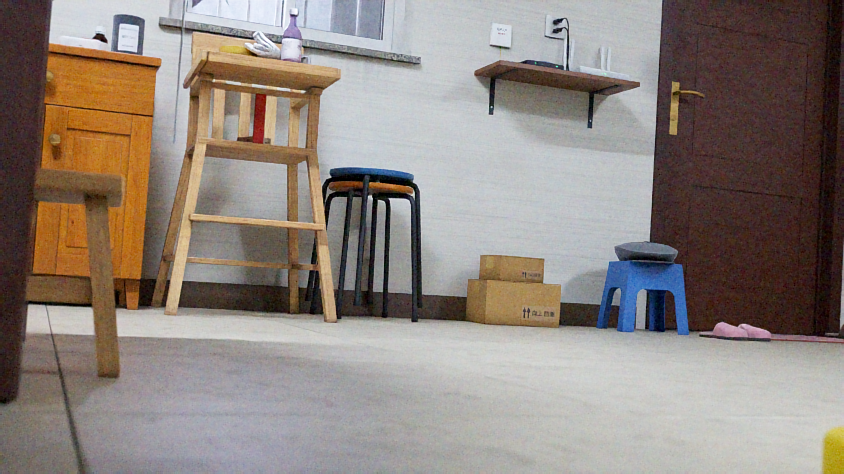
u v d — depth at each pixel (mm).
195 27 3245
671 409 1172
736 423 1078
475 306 3504
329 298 2836
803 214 4338
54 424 792
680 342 2958
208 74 2821
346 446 776
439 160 3599
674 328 4066
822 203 4360
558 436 900
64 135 2757
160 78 3224
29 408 867
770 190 4270
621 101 3903
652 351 2380
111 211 2805
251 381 1192
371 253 3441
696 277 4114
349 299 3446
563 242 3792
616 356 2105
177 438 765
